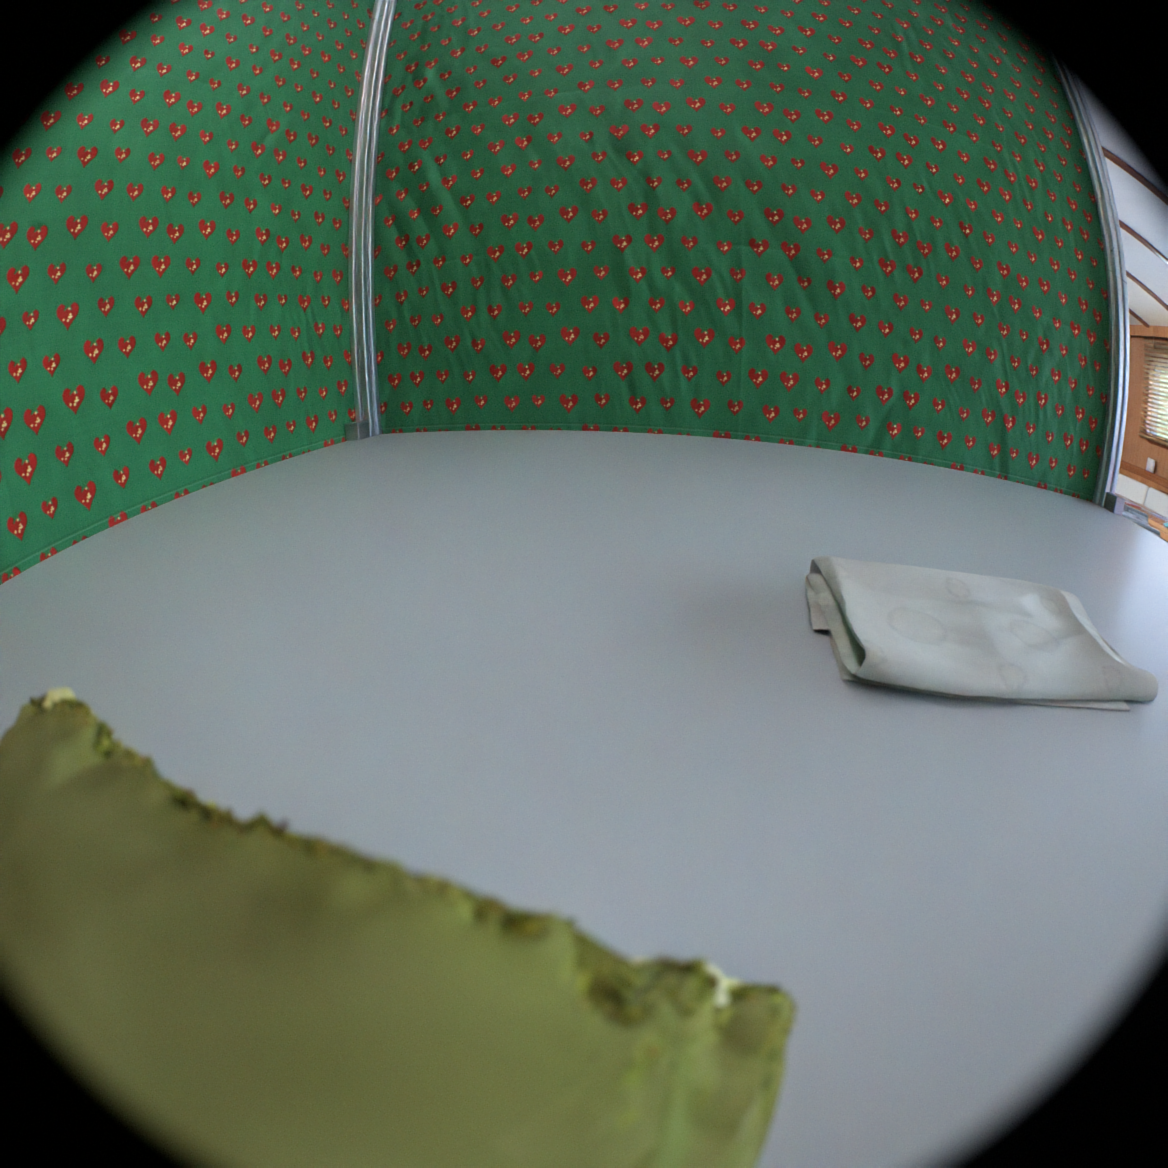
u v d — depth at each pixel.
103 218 0.202
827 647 0.143
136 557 0.233
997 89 0.214
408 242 0.573
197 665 0.132
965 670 0.108
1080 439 0.412
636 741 0.110
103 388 0.277
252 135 0.320
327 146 0.443
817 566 0.187
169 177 0.250
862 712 0.112
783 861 0.075
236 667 0.133
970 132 0.285
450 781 0.098
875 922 0.058
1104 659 0.098
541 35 0.383
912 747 0.097
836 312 0.482
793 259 0.470
